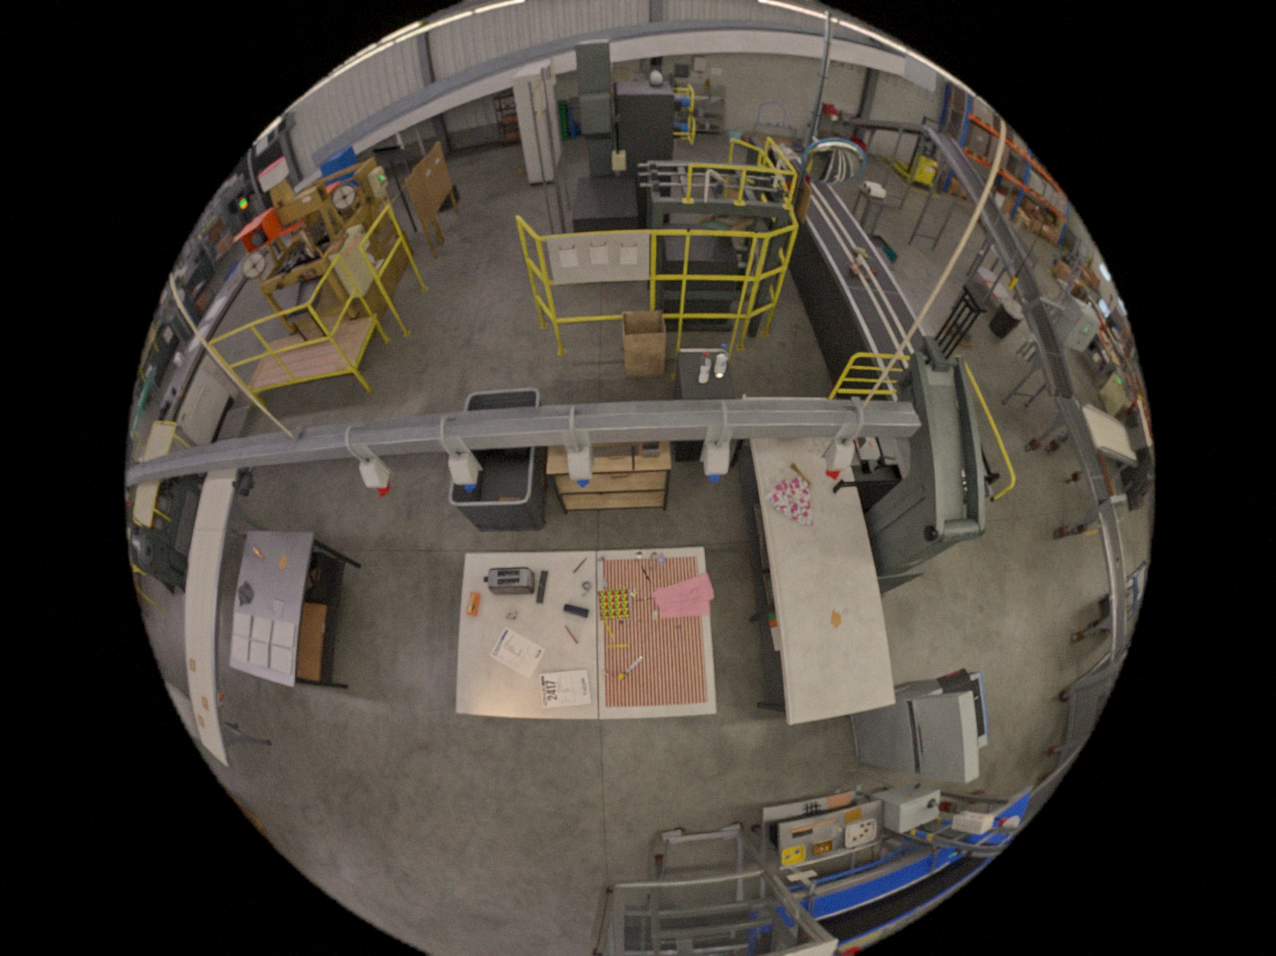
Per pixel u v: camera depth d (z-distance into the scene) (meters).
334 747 2.823
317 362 4.177
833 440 1.713
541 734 3.009
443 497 3.899
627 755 2.944
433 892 2.272
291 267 3.849
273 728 2.803
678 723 3.052
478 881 2.391
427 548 3.677
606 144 4.453
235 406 4.552
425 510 3.841
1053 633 3.118
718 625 3.388
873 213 6.331
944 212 6.780
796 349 4.683
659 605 2.627
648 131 4.207
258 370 4.219
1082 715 2.282
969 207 7.201
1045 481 3.925
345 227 3.912
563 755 2.939
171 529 2.912
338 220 3.753
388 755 2.851
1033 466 4.017
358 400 4.452
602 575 2.723
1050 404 4.473
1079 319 3.409
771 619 3.091
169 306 3.469
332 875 2.086
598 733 3.021
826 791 2.745
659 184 3.246
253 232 3.194
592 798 2.788
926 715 1.999
